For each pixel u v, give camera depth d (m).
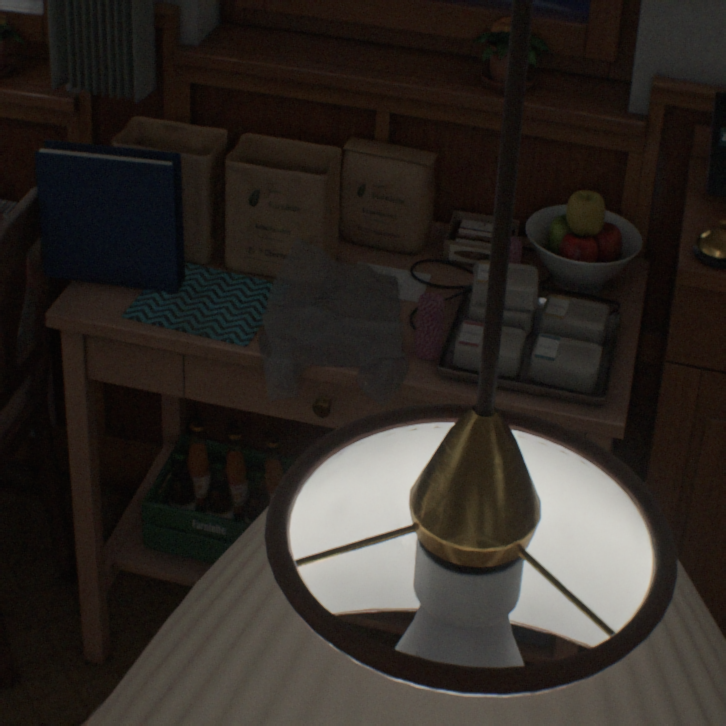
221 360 2.574
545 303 2.655
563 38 2.894
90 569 2.915
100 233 2.666
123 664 3.042
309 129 2.993
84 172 2.613
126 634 3.117
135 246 2.664
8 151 3.200
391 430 0.539
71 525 3.406
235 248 2.754
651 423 2.855
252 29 3.060
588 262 2.725
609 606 0.654
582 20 2.892
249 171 2.672
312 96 2.940
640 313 2.733
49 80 3.136
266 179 2.668
